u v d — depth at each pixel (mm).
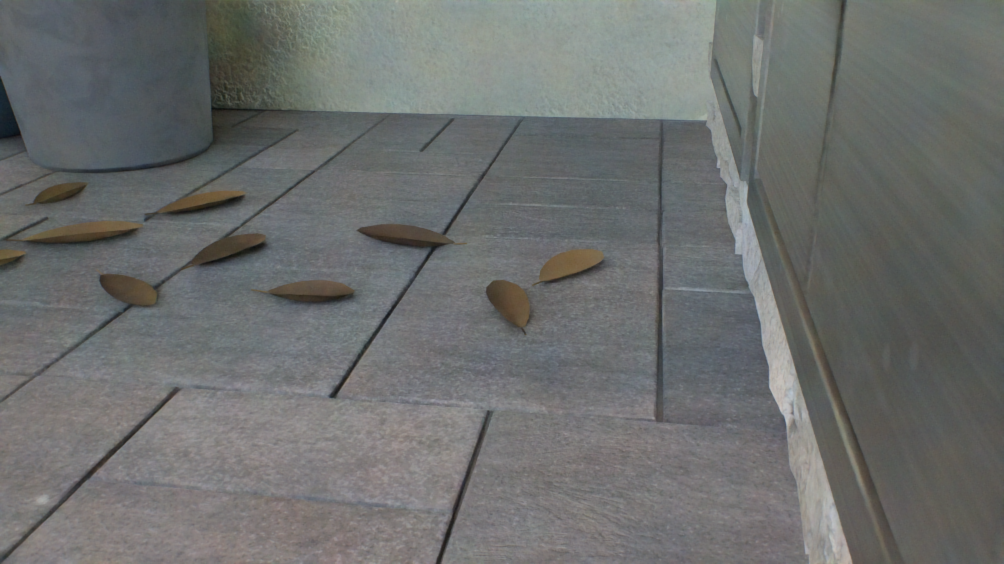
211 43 1223
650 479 424
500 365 533
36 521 402
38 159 953
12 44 884
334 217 800
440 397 499
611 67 1146
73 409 492
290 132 1118
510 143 1052
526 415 480
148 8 896
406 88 1203
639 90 1152
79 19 867
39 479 431
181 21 935
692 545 380
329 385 513
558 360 539
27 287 655
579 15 1127
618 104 1164
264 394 505
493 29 1152
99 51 886
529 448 450
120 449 455
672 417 477
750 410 483
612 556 374
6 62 903
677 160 972
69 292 646
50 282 664
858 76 295
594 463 437
